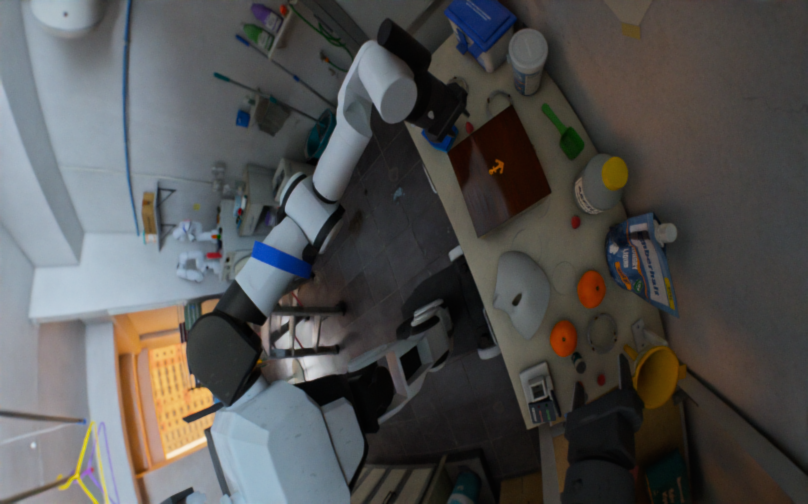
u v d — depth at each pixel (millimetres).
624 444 123
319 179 357
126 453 917
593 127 340
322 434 294
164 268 1418
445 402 1445
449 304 1255
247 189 1665
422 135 582
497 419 1224
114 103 535
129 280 1054
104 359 1033
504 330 487
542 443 386
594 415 175
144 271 1214
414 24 515
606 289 347
